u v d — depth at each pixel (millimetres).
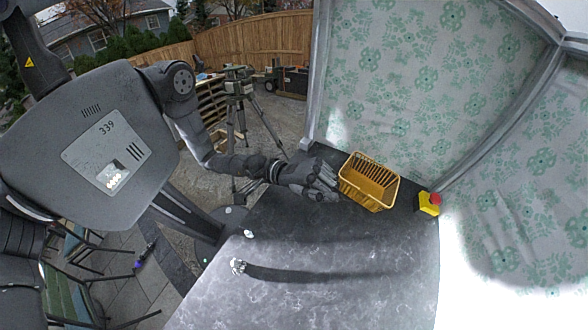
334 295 225
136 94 150
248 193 283
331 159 492
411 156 379
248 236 283
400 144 377
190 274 765
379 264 263
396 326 162
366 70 289
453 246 224
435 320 146
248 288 229
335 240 308
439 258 247
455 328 93
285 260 276
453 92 199
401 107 304
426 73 214
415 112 290
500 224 120
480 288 101
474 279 124
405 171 427
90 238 643
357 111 385
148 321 427
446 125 256
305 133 506
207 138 414
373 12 182
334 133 487
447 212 298
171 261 796
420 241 288
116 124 128
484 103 159
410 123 317
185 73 232
